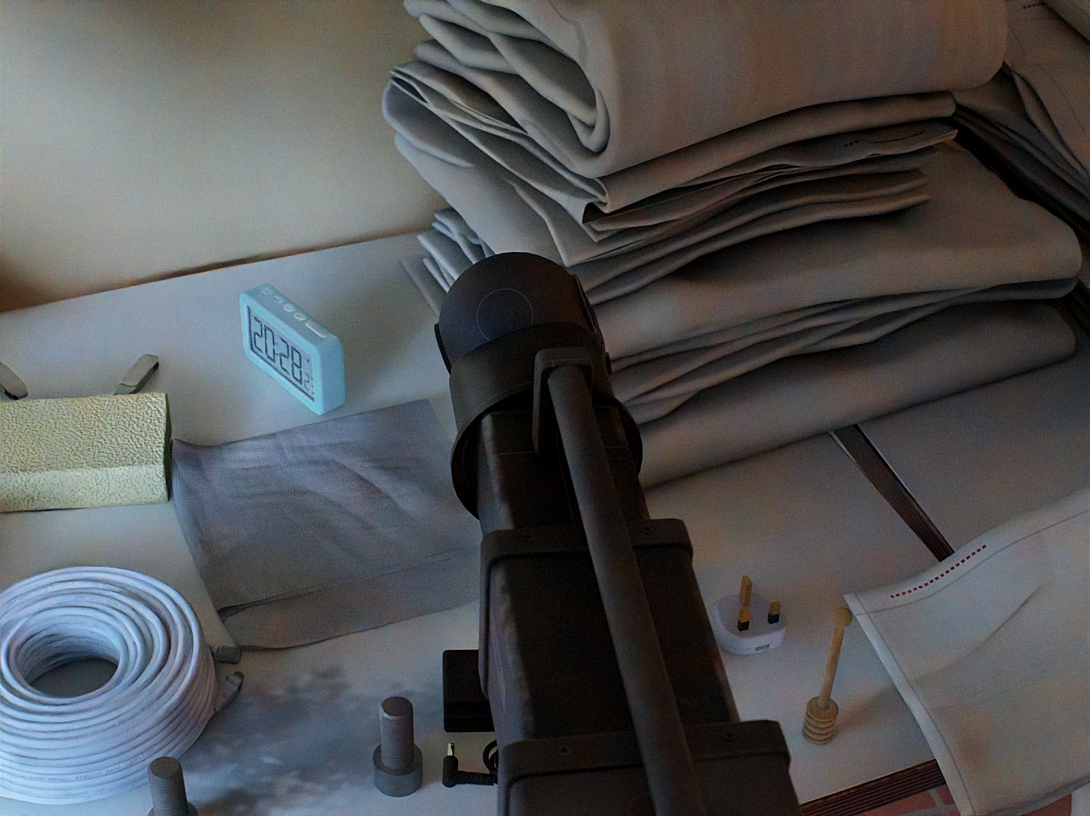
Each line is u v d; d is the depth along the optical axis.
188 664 1.057
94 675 1.123
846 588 1.223
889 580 1.231
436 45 1.342
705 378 1.289
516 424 0.736
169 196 1.490
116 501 1.254
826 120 1.254
